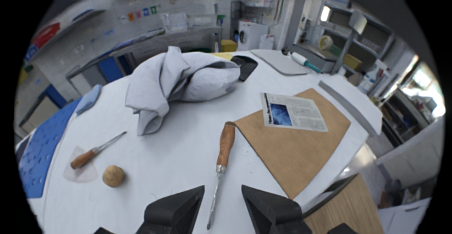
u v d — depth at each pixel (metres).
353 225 0.167
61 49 0.551
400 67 0.254
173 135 0.264
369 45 0.607
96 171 0.181
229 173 0.216
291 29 2.091
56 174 0.131
